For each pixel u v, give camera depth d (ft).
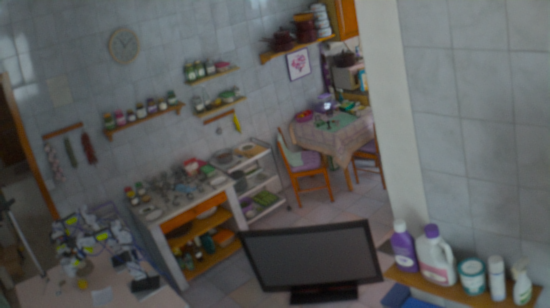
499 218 4.846
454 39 4.675
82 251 4.775
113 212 8.711
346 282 9.368
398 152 5.424
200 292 8.794
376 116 5.483
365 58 5.373
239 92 13.044
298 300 8.913
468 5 4.513
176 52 11.414
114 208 8.846
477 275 4.635
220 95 12.557
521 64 4.340
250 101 13.806
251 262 8.787
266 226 12.314
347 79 16.891
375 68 5.321
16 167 13.784
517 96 4.428
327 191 14.581
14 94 6.713
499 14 4.359
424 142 5.172
